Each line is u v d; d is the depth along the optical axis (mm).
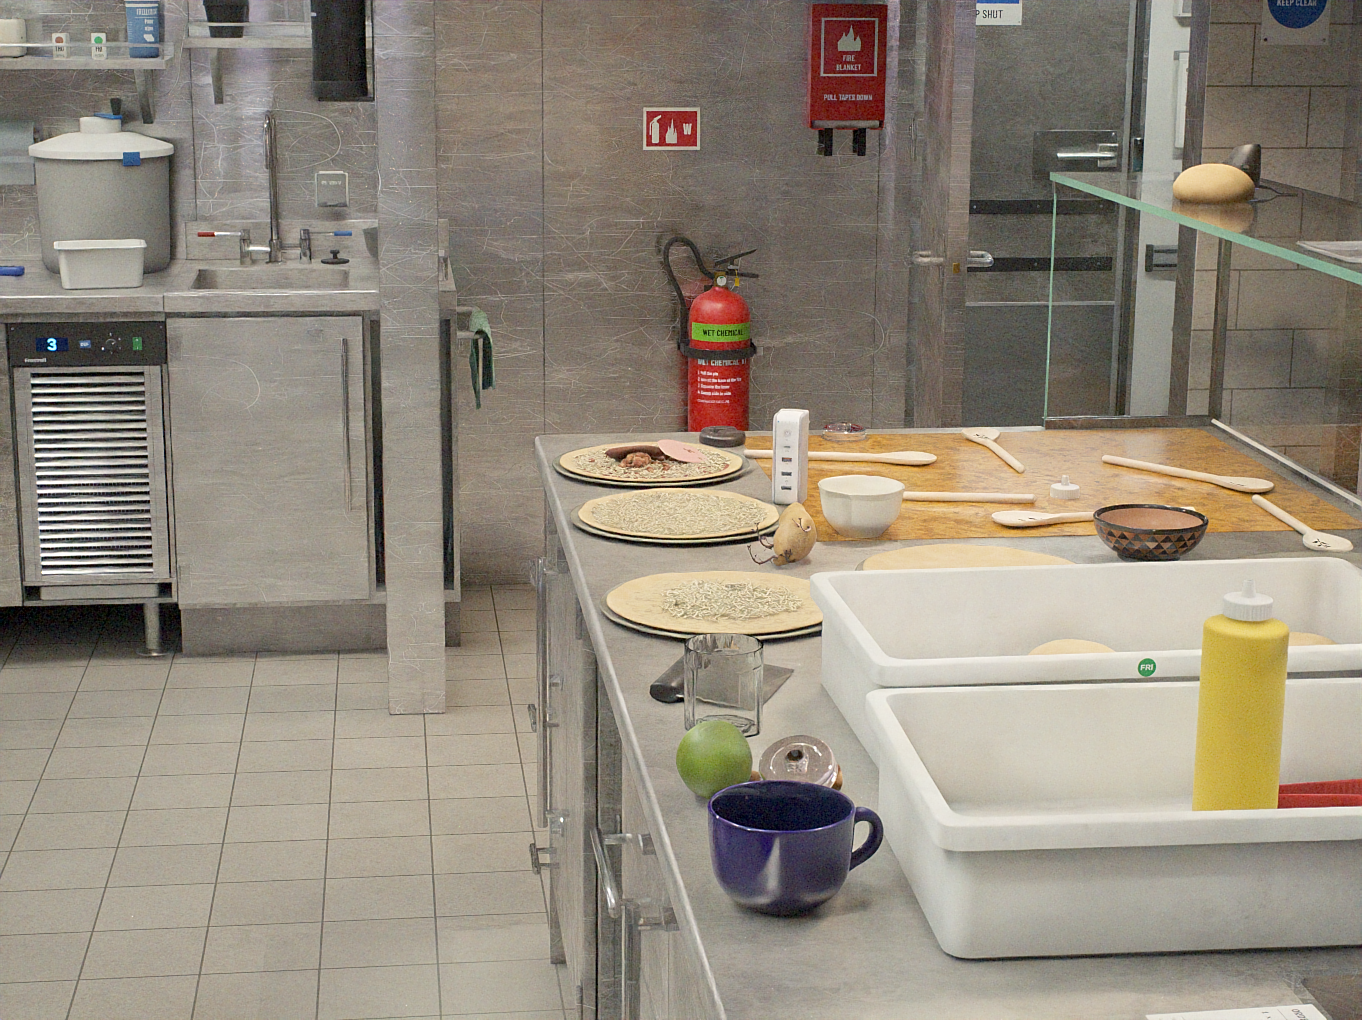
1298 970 1799
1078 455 3653
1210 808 2003
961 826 1765
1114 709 2102
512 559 6358
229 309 5451
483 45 6032
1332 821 1793
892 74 6183
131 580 5590
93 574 5578
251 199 6049
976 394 8185
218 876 4346
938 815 1783
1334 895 1821
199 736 5121
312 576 5639
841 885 1893
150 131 5978
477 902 4237
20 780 4840
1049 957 1815
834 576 2473
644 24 6072
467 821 4632
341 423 5562
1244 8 3944
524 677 5558
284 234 6062
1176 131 8022
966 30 4971
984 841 1768
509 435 6278
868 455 3588
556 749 3763
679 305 6254
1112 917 1807
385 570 5197
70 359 5445
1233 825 1786
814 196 6232
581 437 3764
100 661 5655
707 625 2678
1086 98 7993
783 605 2746
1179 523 3033
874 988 1761
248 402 5523
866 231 6272
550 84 6077
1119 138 8040
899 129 6156
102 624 5966
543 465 3575
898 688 2092
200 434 5526
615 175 6153
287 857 4440
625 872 2650
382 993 3863
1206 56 3963
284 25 5770
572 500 3329
